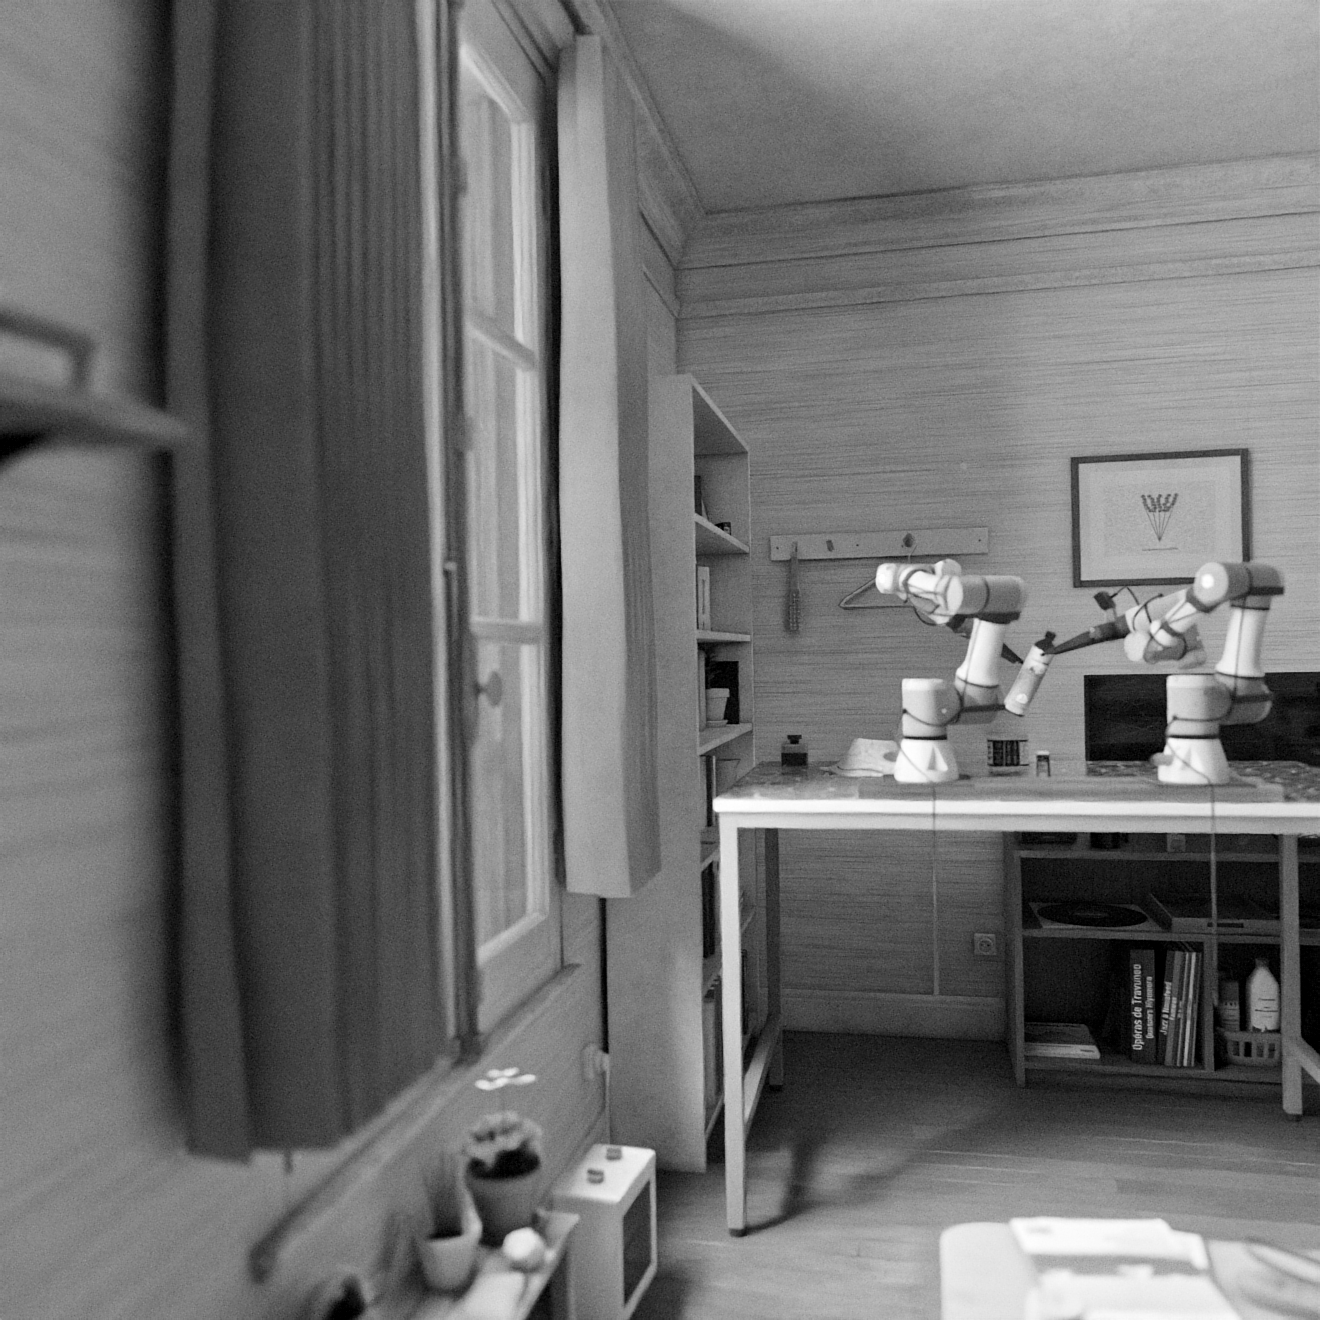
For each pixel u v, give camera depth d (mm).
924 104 2958
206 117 1110
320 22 1174
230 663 1138
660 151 3139
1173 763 2270
